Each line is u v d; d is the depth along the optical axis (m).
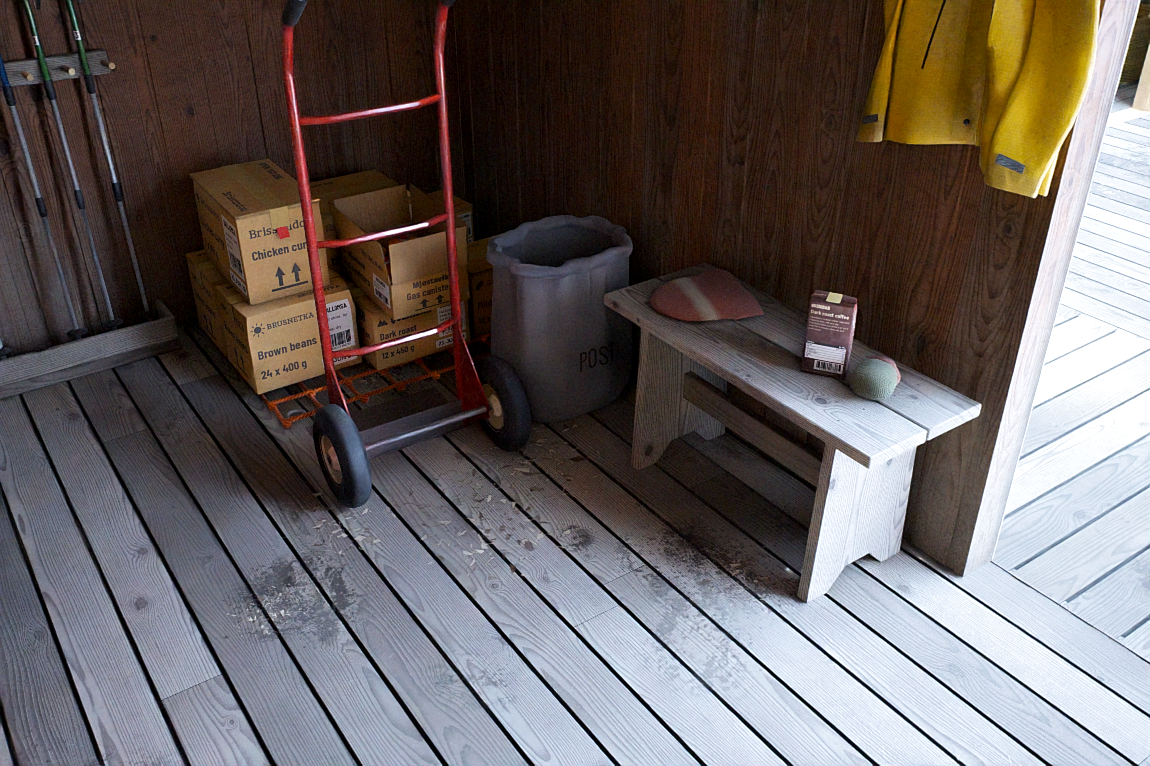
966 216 1.988
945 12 1.786
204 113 3.051
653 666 2.045
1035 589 2.232
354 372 3.026
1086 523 2.427
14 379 2.902
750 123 2.397
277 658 2.067
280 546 2.360
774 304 2.418
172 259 3.175
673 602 2.200
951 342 2.106
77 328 2.994
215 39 2.976
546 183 3.214
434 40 2.258
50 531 2.409
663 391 2.536
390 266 2.758
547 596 2.217
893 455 1.931
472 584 2.250
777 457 2.345
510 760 1.855
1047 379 2.979
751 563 2.305
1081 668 2.038
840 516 2.124
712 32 2.409
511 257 2.604
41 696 1.985
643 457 2.598
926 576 2.267
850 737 1.896
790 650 2.081
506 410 2.544
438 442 2.716
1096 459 2.641
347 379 2.942
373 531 2.405
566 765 1.846
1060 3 1.626
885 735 1.900
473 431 2.760
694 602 2.200
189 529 2.413
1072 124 1.671
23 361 2.895
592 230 2.842
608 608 2.185
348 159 3.373
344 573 2.281
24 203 2.871
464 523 2.429
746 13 2.300
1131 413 2.824
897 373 2.053
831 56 2.138
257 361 2.824
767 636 2.114
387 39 3.271
